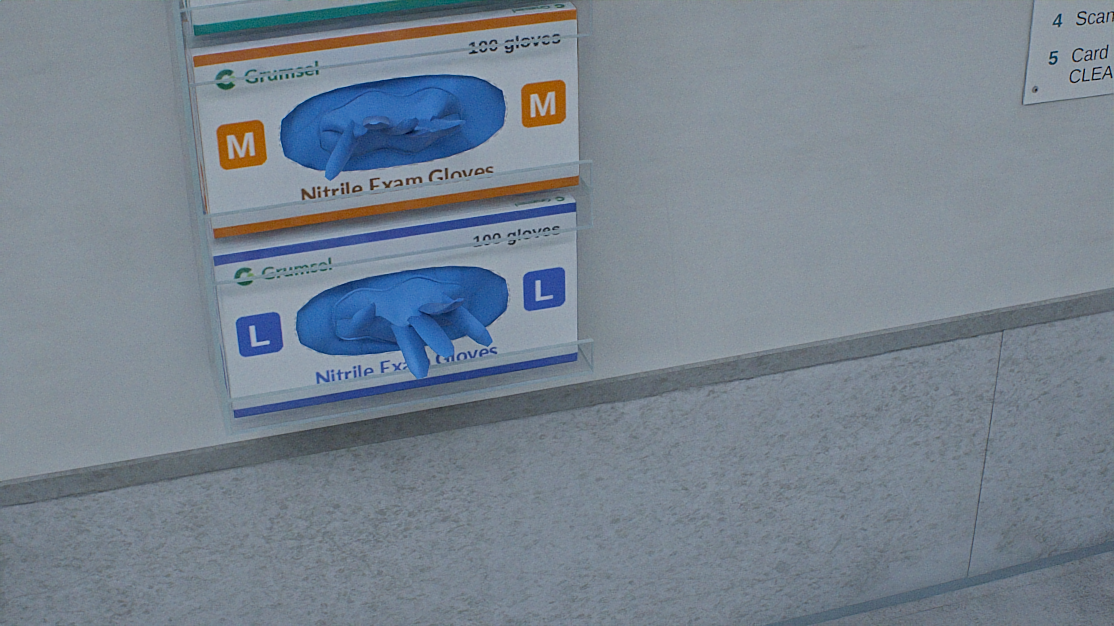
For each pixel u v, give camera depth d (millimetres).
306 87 1030
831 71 1227
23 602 1232
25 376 1146
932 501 1466
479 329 1111
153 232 1125
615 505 1358
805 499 1418
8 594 1224
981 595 1433
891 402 1396
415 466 1281
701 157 1229
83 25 1043
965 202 1322
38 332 1133
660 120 1204
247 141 1035
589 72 1168
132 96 1075
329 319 1115
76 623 1255
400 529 1305
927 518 1474
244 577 1282
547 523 1346
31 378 1148
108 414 1180
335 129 1045
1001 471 1474
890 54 1235
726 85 1206
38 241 1102
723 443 1361
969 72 1264
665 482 1362
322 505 1272
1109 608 1407
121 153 1091
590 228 1229
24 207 1088
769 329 1322
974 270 1357
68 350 1147
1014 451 1469
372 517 1291
